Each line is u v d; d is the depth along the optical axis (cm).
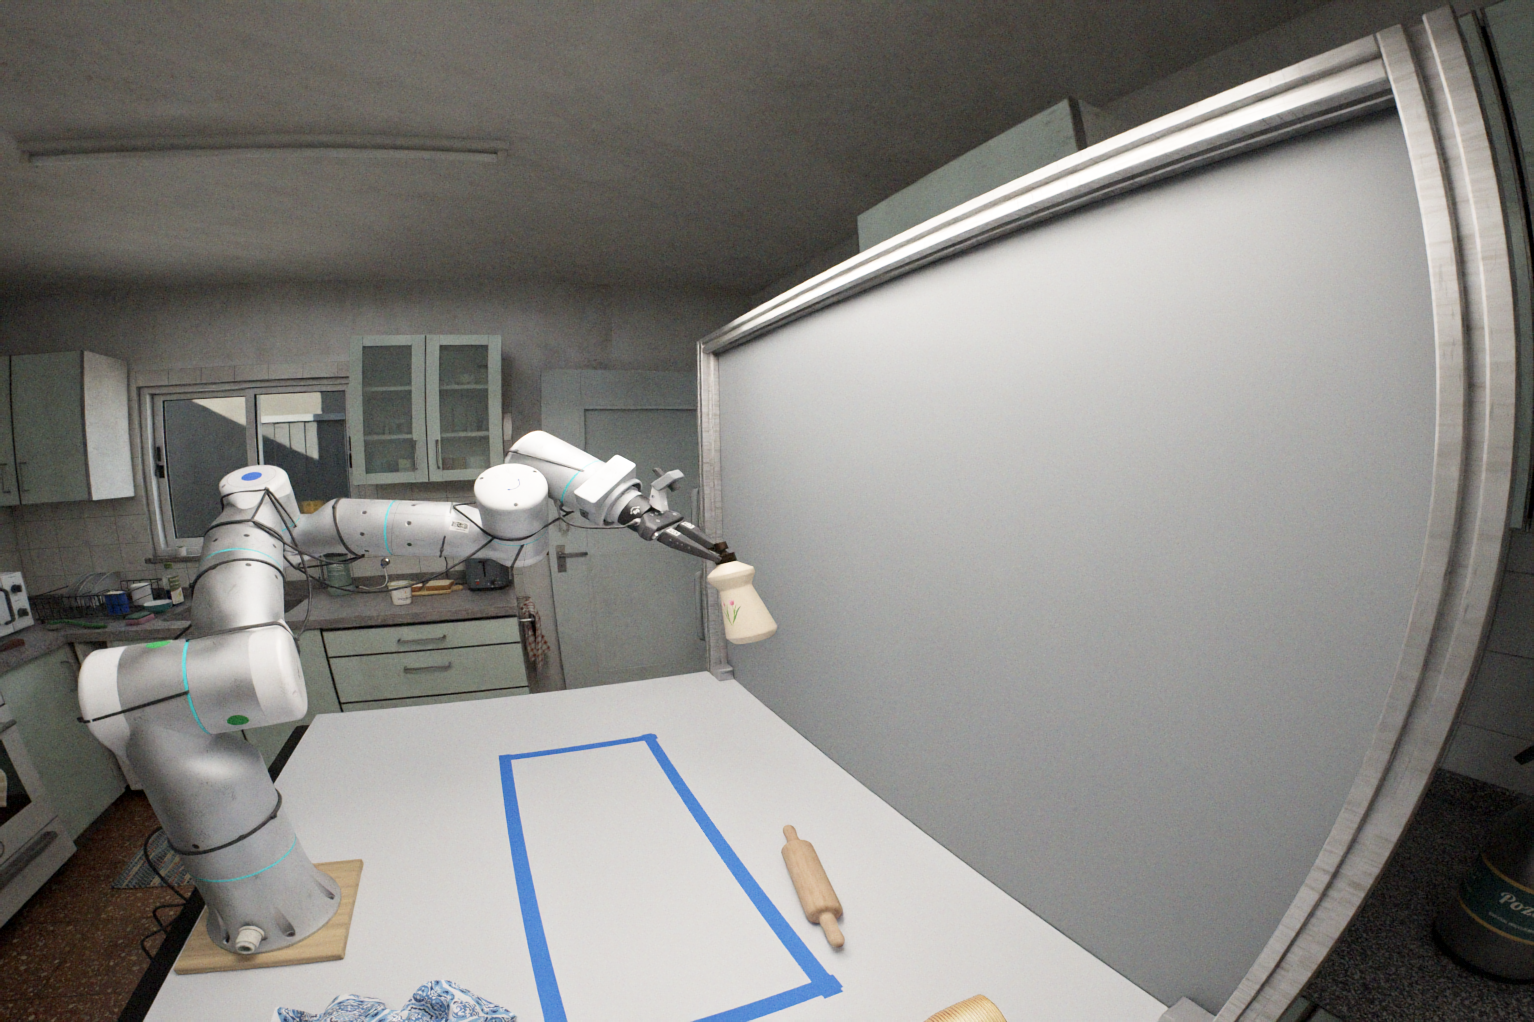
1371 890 23.5
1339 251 26.7
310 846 60.7
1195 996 34.3
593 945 49.9
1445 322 20.4
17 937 78.3
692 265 230.0
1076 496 49.7
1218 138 28.8
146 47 57.3
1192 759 39.1
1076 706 50.3
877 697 81.2
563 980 44.3
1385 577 27.2
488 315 233.6
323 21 63.7
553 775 87.5
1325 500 30.5
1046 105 102.1
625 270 232.6
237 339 190.5
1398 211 22.9
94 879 106.5
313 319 202.8
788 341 96.4
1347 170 24.6
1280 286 30.8
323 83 81.0
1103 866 45.8
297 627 169.1
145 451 182.1
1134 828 43.3
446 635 193.3
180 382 182.9
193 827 38.4
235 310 187.8
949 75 94.4
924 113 110.7
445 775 84.6
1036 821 54.1
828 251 212.7
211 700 40.4
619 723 109.0
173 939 39.2
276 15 59.4
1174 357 39.3
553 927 52.2
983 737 61.8
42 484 141.5
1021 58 85.8
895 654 76.8
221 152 91.3
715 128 119.4
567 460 81.0
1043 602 54.0
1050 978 42.7
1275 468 33.5
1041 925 50.8
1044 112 58.2
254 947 38.4
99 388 154.3
